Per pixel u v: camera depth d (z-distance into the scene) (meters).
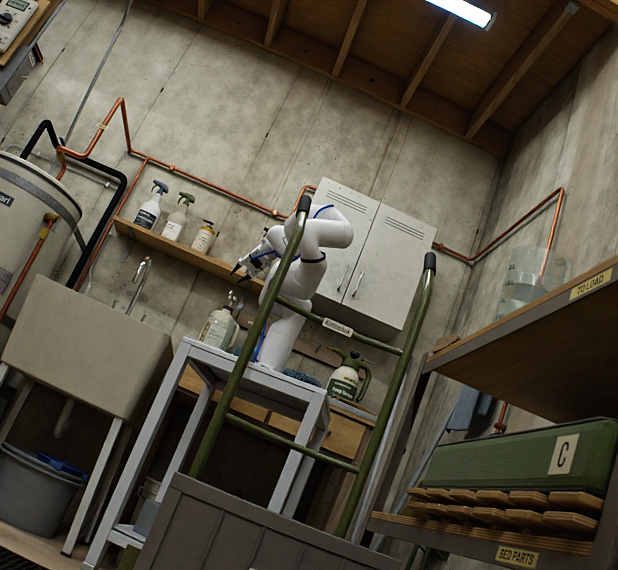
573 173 2.465
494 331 1.230
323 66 3.479
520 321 1.123
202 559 0.959
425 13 3.040
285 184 3.280
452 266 3.328
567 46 2.861
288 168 3.308
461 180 3.485
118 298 2.961
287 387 1.839
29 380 2.575
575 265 2.121
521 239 2.769
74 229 2.737
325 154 3.371
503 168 3.524
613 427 0.696
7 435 2.502
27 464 2.167
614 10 2.387
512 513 0.787
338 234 1.968
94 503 2.687
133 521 2.325
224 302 3.052
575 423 0.764
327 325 1.459
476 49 3.128
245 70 3.427
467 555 0.917
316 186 3.309
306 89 3.463
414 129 3.520
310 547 0.999
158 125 3.241
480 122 3.358
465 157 3.533
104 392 2.217
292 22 3.461
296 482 2.126
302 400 1.831
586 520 0.652
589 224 2.137
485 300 2.912
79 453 2.735
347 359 2.856
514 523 0.843
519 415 2.066
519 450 0.872
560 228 2.381
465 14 2.651
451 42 3.153
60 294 2.266
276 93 3.421
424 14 3.049
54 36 3.277
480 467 0.974
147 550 0.946
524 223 2.814
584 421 0.745
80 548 2.318
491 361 1.415
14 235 2.410
